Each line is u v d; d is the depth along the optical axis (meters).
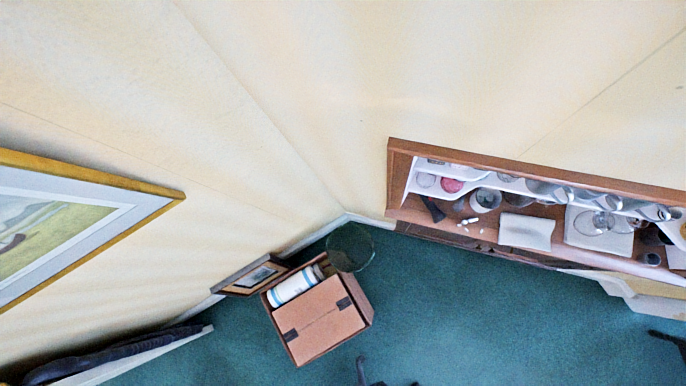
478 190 1.199
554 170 0.553
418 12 0.297
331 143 0.745
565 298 1.911
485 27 0.294
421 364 1.972
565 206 1.232
